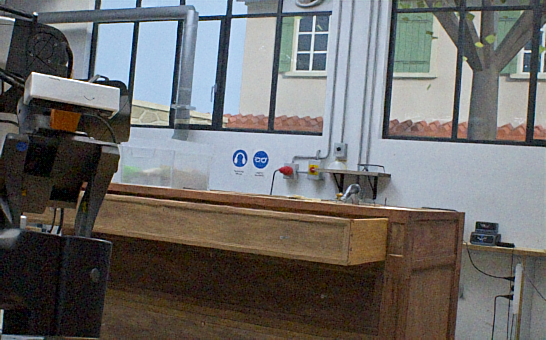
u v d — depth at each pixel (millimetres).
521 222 4688
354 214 2542
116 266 2734
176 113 5736
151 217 2344
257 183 5591
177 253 2612
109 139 899
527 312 4526
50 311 709
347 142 5275
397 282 2235
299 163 5440
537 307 4610
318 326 2344
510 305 4688
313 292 2363
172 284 2614
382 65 5187
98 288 743
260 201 2466
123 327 2703
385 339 2239
